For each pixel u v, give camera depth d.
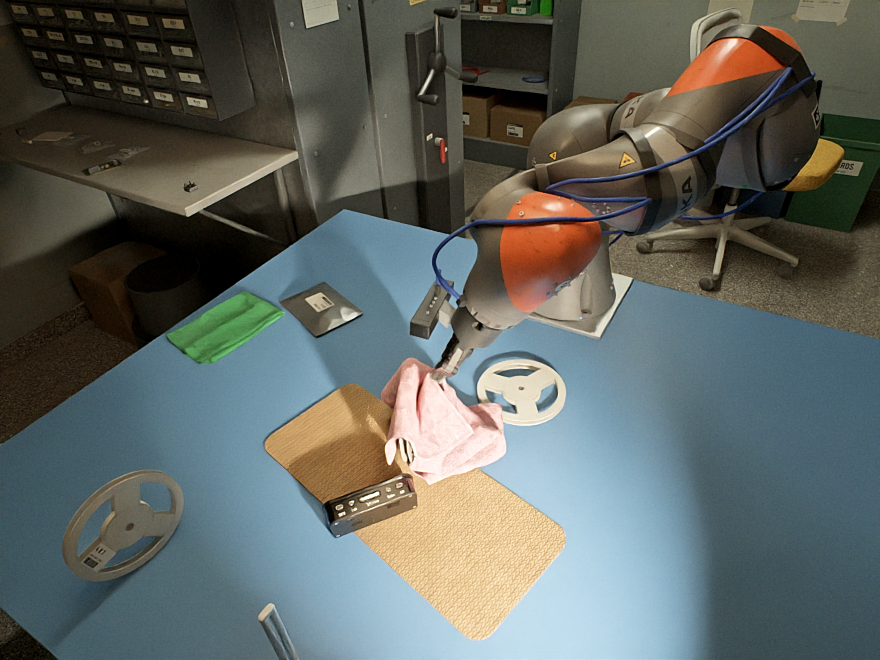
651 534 0.924
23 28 1.991
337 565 0.910
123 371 1.303
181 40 1.596
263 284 1.553
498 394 1.186
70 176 1.758
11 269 2.380
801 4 2.865
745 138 0.795
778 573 0.864
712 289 2.648
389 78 2.058
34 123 2.163
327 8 1.711
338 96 1.863
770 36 0.749
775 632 0.799
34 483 1.068
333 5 1.727
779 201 3.059
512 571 0.883
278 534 0.959
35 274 2.465
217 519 0.987
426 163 2.341
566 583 0.869
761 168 0.817
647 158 0.725
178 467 1.080
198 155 1.822
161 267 2.245
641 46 3.341
